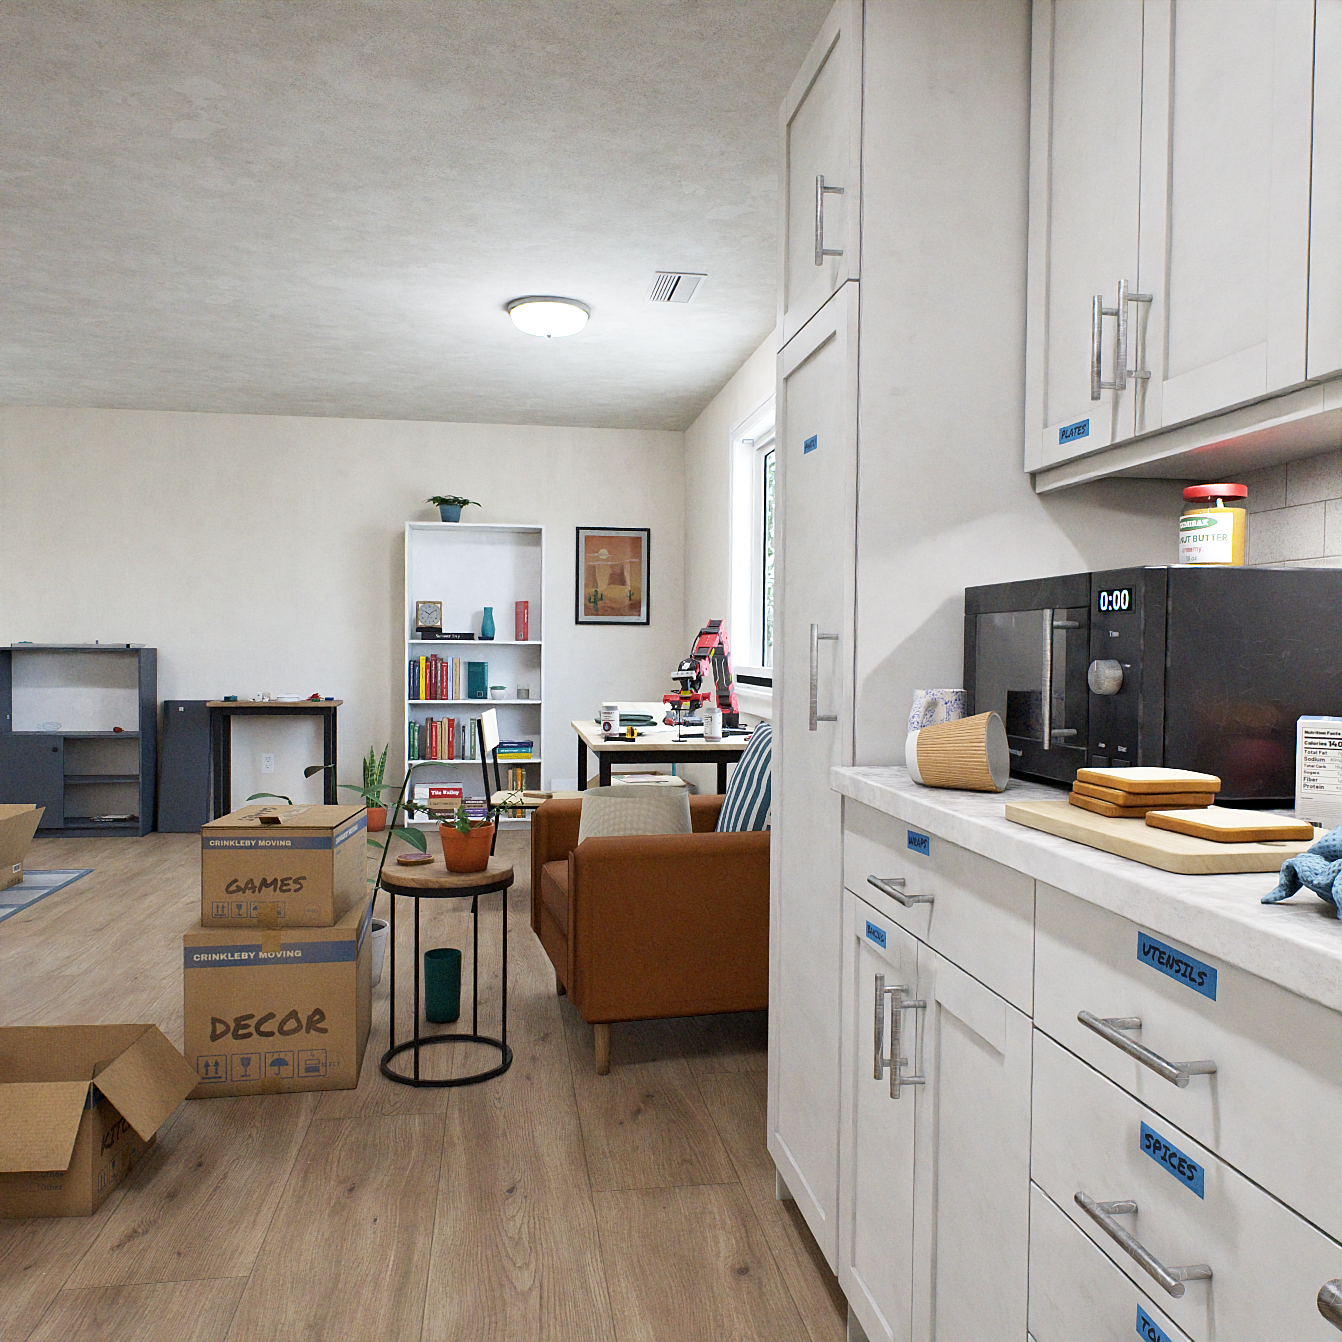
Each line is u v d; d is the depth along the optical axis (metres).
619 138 2.904
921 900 1.337
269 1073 2.658
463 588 6.646
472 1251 1.981
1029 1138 1.097
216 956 2.627
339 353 5.082
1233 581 1.242
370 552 6.581
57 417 6.294
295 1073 2.669
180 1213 2.104
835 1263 1.726
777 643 2.101
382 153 3.005
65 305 4.392
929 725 1.575
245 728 6.500
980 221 1.706
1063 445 1.598
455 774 6.670
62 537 6.316
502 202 3.331
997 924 1.168
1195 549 1.412
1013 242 1.716
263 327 4.674
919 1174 1.381
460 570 6.640
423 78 2.604
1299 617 1.256
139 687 6.120
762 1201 2.169
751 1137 2.451
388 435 6.578
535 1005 3.336
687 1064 2.876
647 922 2.735
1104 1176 0.960
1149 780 1.062
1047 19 1.651
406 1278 1.895
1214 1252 0.812
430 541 6.608
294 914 2.689
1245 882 0.866
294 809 2.944
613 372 5.391
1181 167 1.336
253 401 6.110
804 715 1.942
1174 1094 0.861
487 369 5.354
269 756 6.520
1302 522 1.564
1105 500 1.751
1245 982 0.780
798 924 1.974
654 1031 3.120
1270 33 1.183
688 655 6.703
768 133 2.868
